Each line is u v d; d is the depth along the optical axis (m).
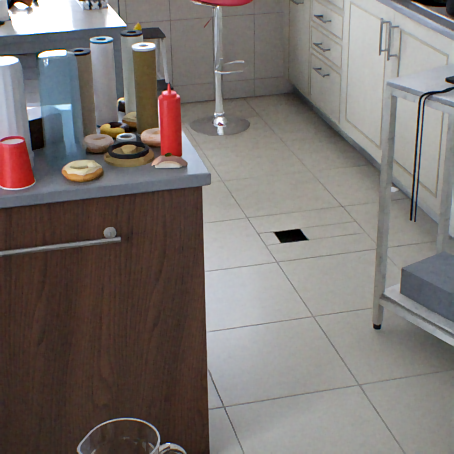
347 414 2.943
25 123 2.355
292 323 3.439
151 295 2.494
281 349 3.284
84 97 2.518
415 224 4.179
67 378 2.536
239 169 4.802
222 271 3.811
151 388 2.615
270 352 3.268
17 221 2.317
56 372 2.520
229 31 5.684
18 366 2.484
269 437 2.847
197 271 2.498
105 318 2.489
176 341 2.572
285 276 3.764
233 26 5.678
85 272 2.419
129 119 2.669
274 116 5.544
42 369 2.506
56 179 2.345
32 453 2.607
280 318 3.472
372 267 3.821
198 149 5.071
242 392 3.058
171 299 2.514
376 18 4.368
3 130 2.326
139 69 2.530
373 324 3.393
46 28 3.698
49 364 2.505
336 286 3.683
